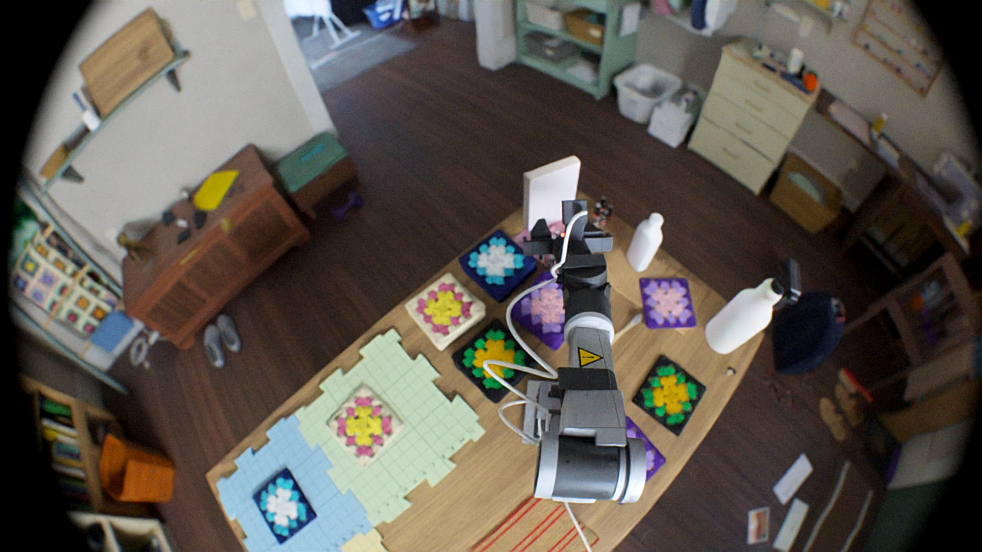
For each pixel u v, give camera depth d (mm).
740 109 1670
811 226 1758
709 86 2106
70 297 989
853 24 1021
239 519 554
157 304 1286
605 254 872
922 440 911
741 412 1332
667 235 1815
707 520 1118
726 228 1829
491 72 2699
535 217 866
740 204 1918
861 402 1248
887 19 822
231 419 1386
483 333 748
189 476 1214
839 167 1654
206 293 1519
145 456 1048
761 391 1367
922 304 885
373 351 760
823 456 1159
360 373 735
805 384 1325
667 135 2151
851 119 1265
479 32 2495
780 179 1766
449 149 2208
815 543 946
